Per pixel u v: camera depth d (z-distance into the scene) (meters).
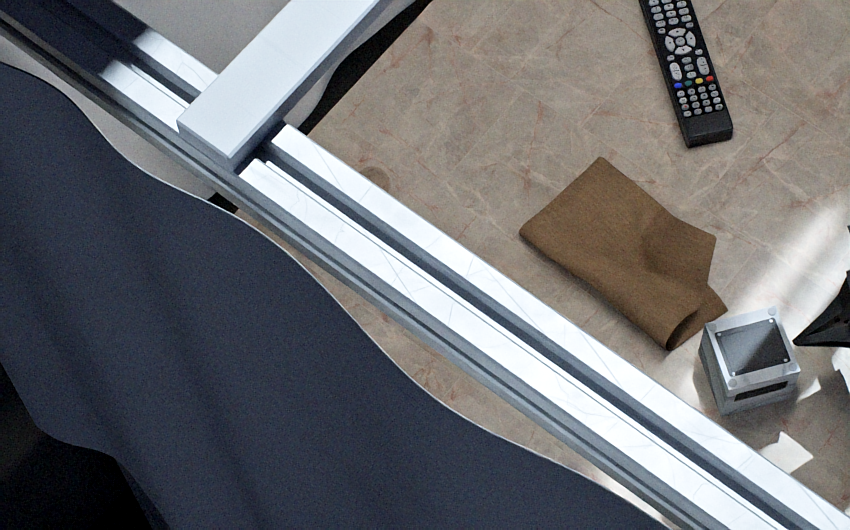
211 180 0.991
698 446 0.891
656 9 1.960
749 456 0.887
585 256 1.843
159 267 1.096
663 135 1.923
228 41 1.693
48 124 1.038
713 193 1.893
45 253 1.227
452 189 1.905
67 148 1.056
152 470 1.572
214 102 0.960
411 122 1.939
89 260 1.201
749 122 1.925
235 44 1.706
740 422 1.790
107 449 1.781
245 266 1.003
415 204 1.900
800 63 1.952
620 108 1.938
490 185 1.906
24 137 1.067
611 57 1.964
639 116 1.933
